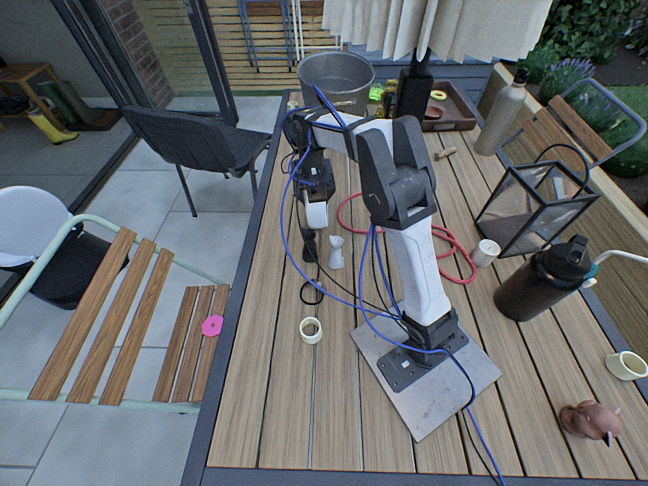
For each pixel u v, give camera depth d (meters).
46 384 0.534
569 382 0.544
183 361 0.848
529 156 1.878
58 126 2.518
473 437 0.492
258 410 0.524
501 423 0.505
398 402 0.519
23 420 1.143
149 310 0.755
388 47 0.444
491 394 0.534
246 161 1.434
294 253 0.750
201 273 0.970
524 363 0.567
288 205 0.865
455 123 1.079
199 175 2.117
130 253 1.667
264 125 2.554
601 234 1.368
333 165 0.987
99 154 2.315
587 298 0.653
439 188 0.901
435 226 0.789
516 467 0.466
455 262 0.724
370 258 0.735
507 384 0.544
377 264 0.723
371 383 0.549
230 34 2.489
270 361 0.583
